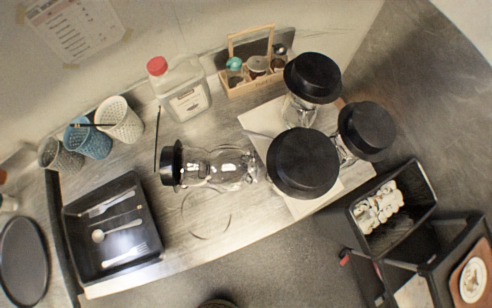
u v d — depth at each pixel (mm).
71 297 423
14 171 519
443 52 490
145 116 628
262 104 627
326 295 1164
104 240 508
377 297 989
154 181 562
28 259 438
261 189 549
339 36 768
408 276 743
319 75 371
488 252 438
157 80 432
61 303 406
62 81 413
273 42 633
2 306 378
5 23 209
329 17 634
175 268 489
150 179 564
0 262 425
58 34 303
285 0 507
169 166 446
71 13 284
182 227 523
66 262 478
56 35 302
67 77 413
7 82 303
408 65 670
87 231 515
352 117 342
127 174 503
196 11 444
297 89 400
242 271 1242
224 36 567
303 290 1186
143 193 488
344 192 539
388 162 1058
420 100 689
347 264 1223
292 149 325
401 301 705
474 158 514
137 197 546
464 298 398
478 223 483
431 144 713
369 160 352
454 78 493
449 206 690
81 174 574
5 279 408
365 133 331
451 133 591
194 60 487
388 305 968
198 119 617
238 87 593
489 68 356
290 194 338
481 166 490
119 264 487
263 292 1193
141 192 488
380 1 605
